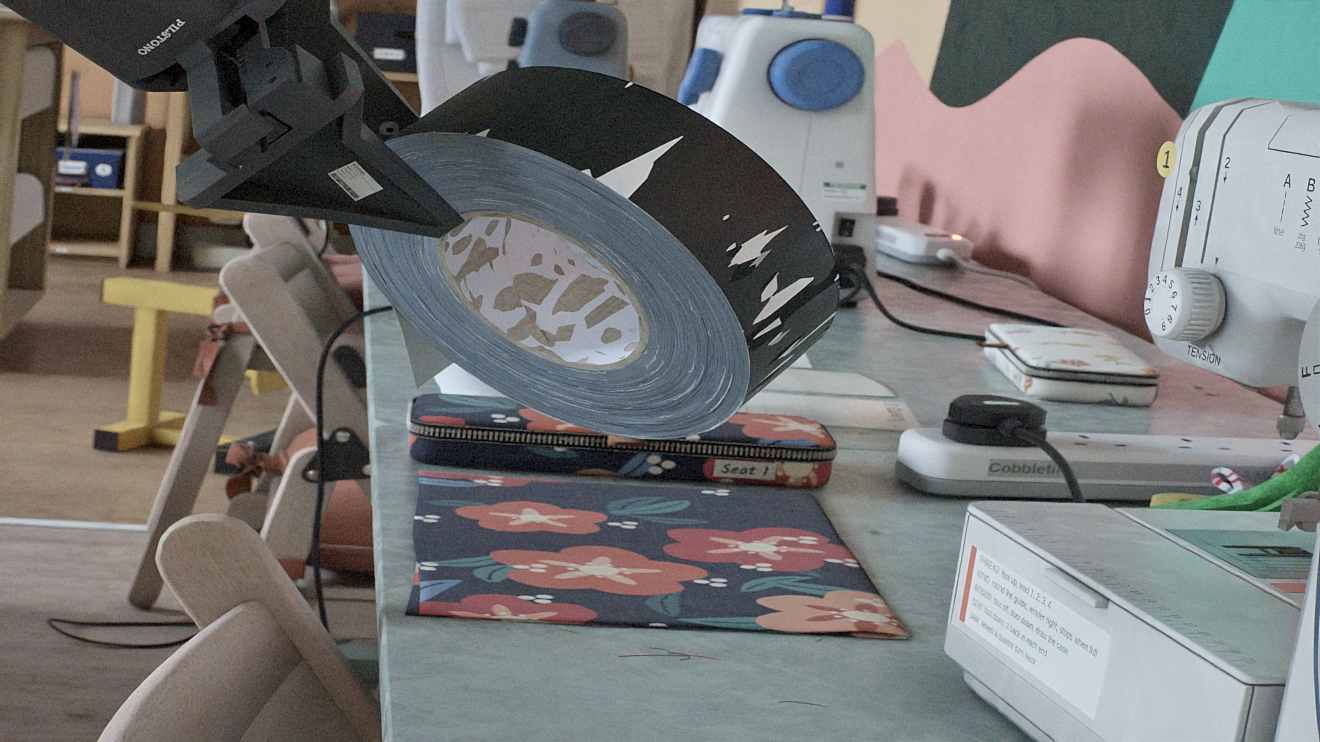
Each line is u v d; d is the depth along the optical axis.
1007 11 2.679
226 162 0.651
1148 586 0.790
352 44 0.754
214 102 0.641
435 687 0.867
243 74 0.665
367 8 6.923
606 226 0.687
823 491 1.273
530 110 0.695
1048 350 1.681
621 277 0.703
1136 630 0.757
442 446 1.259
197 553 0.958
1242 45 1.962
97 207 6.955
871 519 1.211
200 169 0.668
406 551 1.070
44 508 3.748
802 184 2.026
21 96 4.801
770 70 2.001
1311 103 0.814
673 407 0.740
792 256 0.699
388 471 1.240
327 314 2.243
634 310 0.770
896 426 1.486
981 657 0.878
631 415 0.756
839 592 1.044
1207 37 2.044
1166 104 2.132
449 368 1.443
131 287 4.251
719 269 0.680
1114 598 0.774
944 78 2.932
